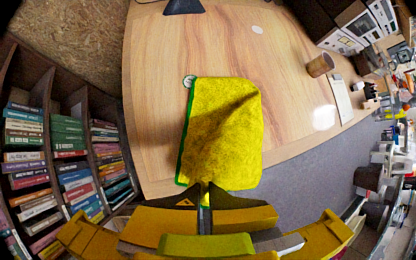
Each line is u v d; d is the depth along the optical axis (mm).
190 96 202
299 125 230
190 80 208
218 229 58
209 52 215
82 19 174
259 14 238
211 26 219
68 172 331
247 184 184
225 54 219
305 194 1106
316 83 245
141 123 196
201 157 139
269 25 238
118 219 654
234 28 225
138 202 750
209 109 197
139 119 196
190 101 202
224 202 79
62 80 339
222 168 125
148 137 197
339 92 257
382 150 1380
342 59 283
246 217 61
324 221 58
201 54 213
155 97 201
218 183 128
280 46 237
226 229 58
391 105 884
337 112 254
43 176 182
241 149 148
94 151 546
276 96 226
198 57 212
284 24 247
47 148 220
